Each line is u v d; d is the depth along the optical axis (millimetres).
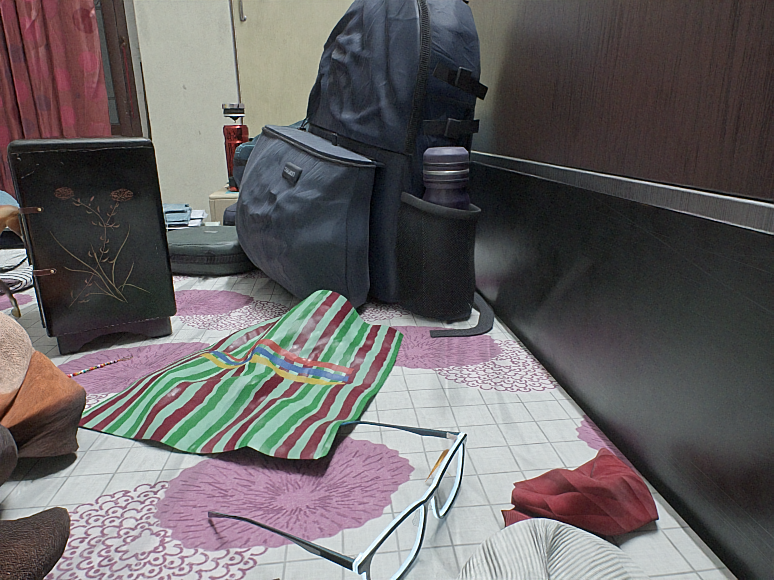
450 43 672
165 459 425
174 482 397
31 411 401
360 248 692
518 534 229
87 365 594
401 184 697
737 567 310
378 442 442
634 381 407
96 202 592
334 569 317
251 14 2527
